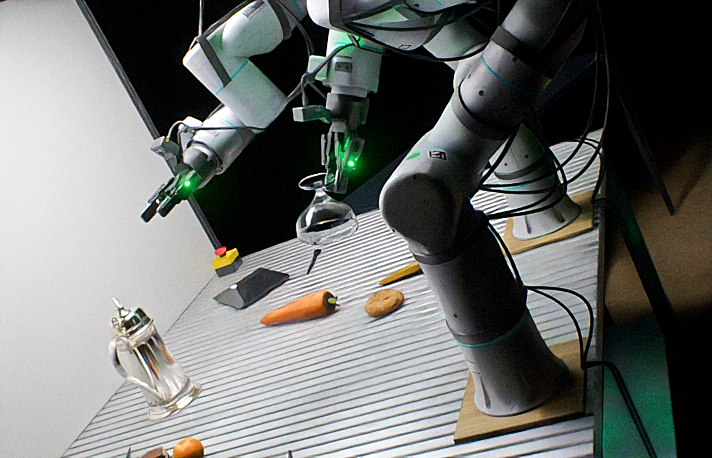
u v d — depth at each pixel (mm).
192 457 1762
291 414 1790
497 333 1378
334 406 1735
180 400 2069
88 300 2387
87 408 2263
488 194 2446
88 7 2771
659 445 2161
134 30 3148
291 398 1855
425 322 1888
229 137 1848
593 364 1426
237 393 2010
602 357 1576
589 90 4876
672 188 4019
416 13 1342
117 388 2379
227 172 3394
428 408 1580
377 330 1963
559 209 1983
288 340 2151
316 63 1579
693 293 3155
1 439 2009
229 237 3268
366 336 1960
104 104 2718
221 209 3279
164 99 3176
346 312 2137
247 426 1832
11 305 2152
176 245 2813
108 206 2582
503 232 2143
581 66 3512
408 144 5260
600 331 1582
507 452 1352
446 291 1377
